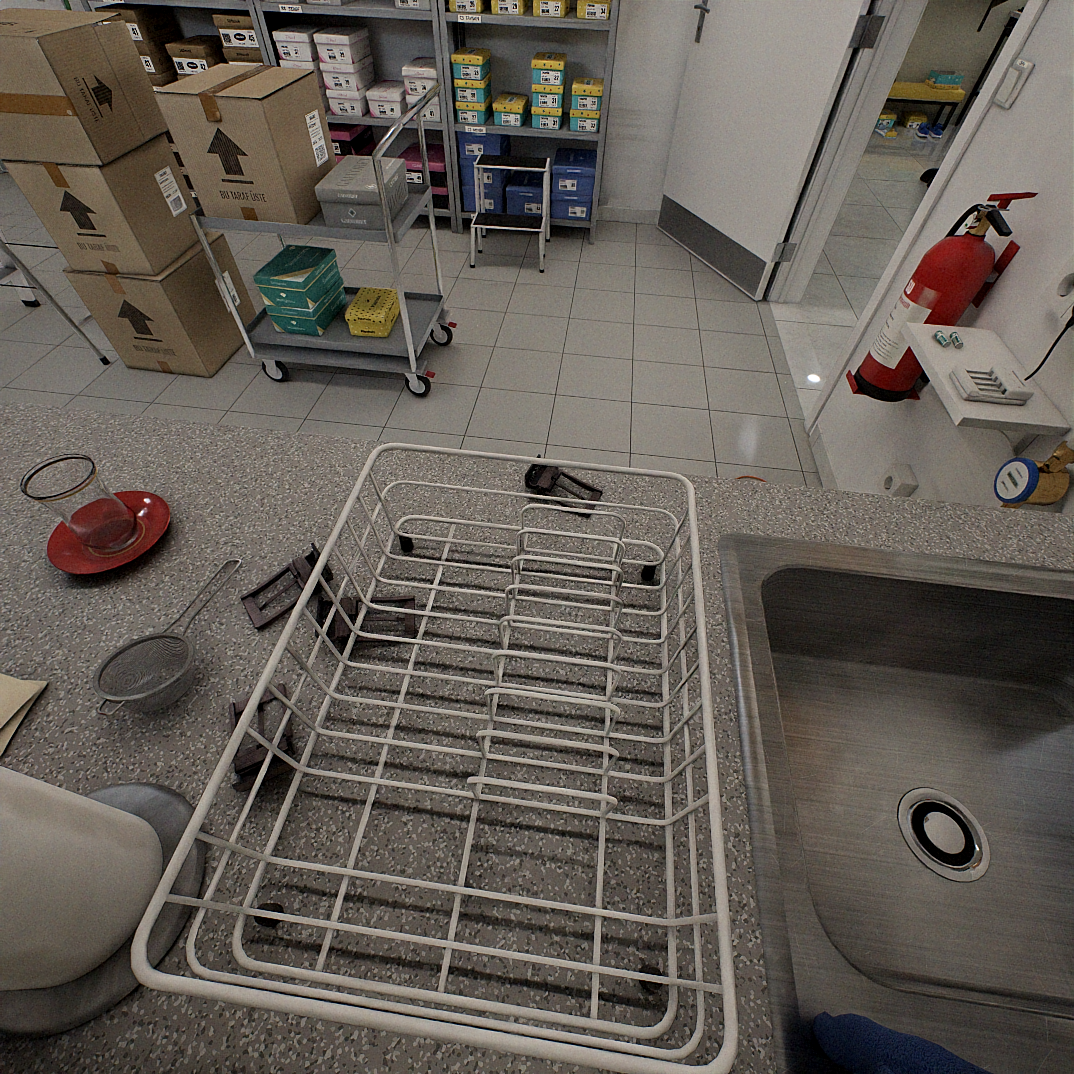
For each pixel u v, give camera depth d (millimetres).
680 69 2853
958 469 1274
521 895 374
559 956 353
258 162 1618
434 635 501
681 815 355
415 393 2209
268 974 343
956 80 4783
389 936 339
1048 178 1111
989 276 1213
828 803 574
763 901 372
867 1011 337
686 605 421
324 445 666
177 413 2115
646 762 433
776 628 648
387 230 1678
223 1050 320
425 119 2863
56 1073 313
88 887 302
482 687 470
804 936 361
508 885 377
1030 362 1102
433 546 569
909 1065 254
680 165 3038
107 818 333
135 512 580
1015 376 1033
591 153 3102
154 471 630
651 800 415
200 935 355
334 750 433
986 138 1311
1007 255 1191
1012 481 999
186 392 2202
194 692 460
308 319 2076
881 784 588
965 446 1260
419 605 522
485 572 549
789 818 407
